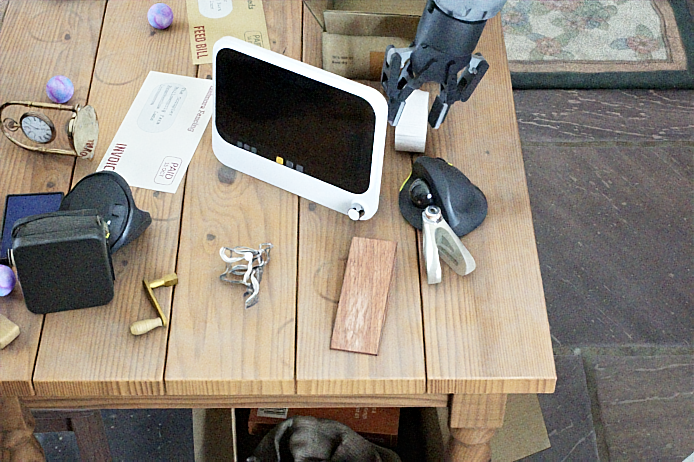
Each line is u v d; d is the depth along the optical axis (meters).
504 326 1.472
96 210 1.418
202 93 1.753
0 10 3.122
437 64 1.569
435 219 1.511
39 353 1.443
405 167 1.655
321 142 1.544
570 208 2.676
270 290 1.509
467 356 1.441
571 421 2.301
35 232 1.412
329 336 1.461
